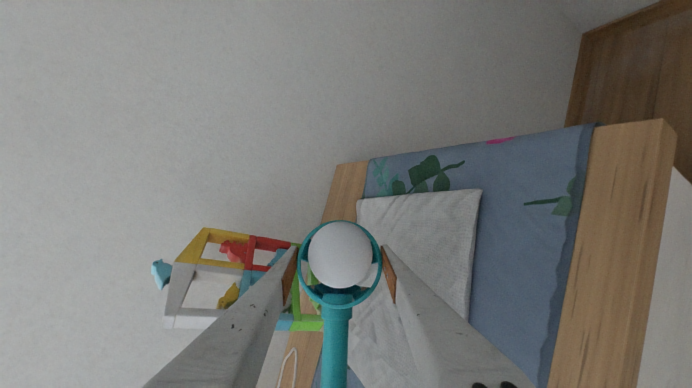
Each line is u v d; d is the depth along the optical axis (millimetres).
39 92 298
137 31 335
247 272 319
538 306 125
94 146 321
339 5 458
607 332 102
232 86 387
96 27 317
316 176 452
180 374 65
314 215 453
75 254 317
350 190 374
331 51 455
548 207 133
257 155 407
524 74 704
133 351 347
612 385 97
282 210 428
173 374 65
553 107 774
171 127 356
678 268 128
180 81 358
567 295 117
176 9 353
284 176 427
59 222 310
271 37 409
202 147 373
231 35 384
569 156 128
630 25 749
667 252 119
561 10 773
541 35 733
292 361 392
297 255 154
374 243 156
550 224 130
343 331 151
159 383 63
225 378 65
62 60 305
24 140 294
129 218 340
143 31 338
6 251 291
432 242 194
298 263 148
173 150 358
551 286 122
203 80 370
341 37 462
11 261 293
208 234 346
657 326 117
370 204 287
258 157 408
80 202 318
